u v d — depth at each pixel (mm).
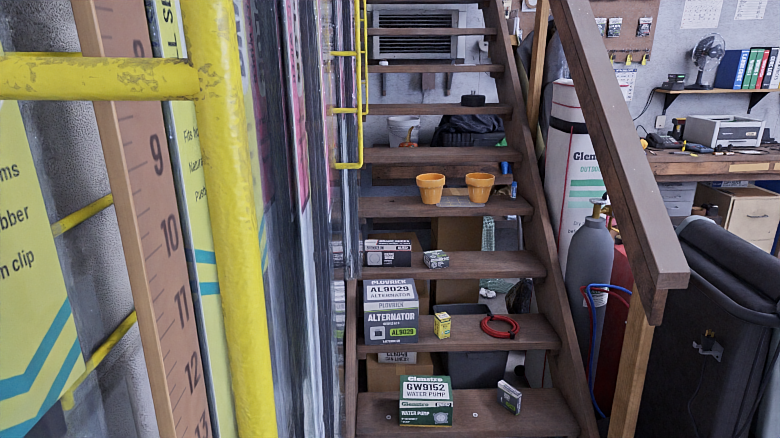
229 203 70
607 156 1613
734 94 3949
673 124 4011
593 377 2184
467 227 3005
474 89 3860
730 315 1343
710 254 1540
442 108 2673
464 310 3089
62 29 243
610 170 1593
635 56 3798
